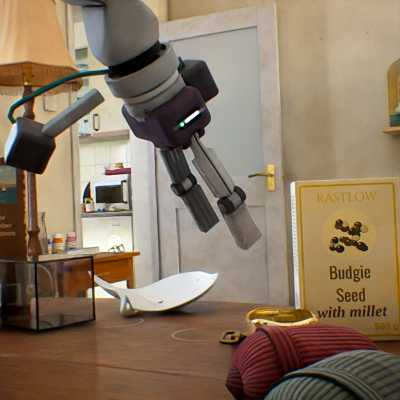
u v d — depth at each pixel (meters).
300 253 0.569
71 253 2.723
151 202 3.922
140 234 3.968
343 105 3.490
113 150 4.886
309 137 3.586
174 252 3.797
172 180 0.440
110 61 0.358
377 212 0.565
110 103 4.532
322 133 3.549
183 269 3.787
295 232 0.582
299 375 0.279
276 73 3.510
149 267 3.937
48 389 0.453
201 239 3.733
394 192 0.565
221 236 3.677
